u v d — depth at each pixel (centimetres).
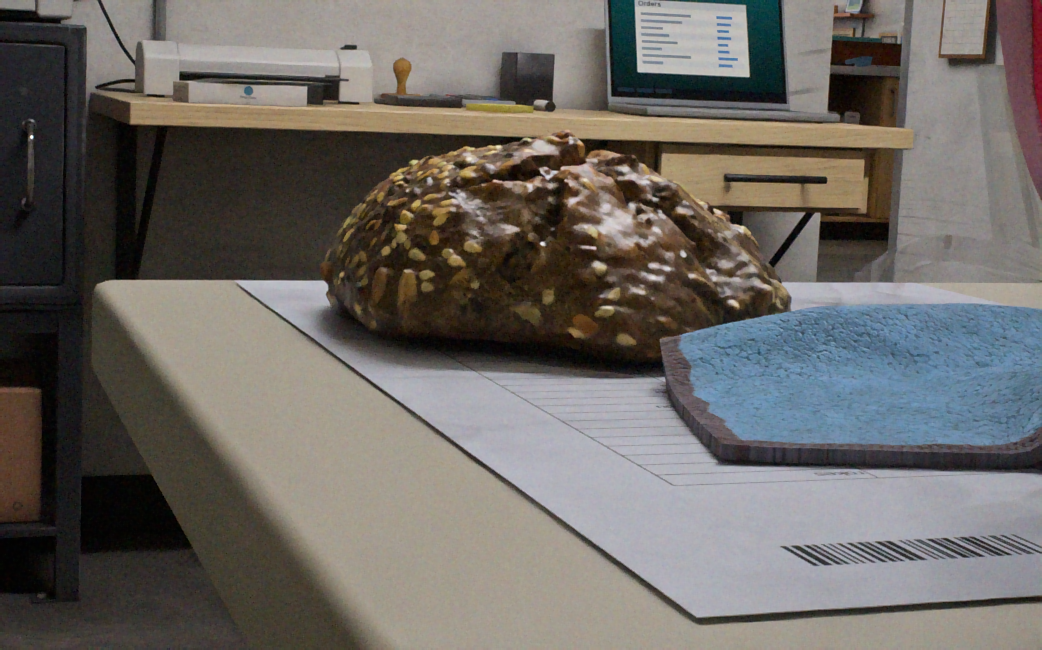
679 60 302.3
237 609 25.6
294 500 24.1
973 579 21.4
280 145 297.1
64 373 253.8
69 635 243.5
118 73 286.9
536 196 37.2
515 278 36.1
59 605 256.6
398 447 27.7
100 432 293.7
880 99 924.3
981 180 474.3
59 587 257.7
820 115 283.3
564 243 36.2
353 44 298.8
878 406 30.3
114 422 294.2
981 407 29.9
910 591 20.7
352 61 270.7
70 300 252.7
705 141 261.8
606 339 35.0
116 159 288.7
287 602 22.2
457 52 304.9
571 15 310.7
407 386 32.6
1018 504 25.4
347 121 243.9
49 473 287.2
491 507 24.2
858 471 27.1
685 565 21.4
